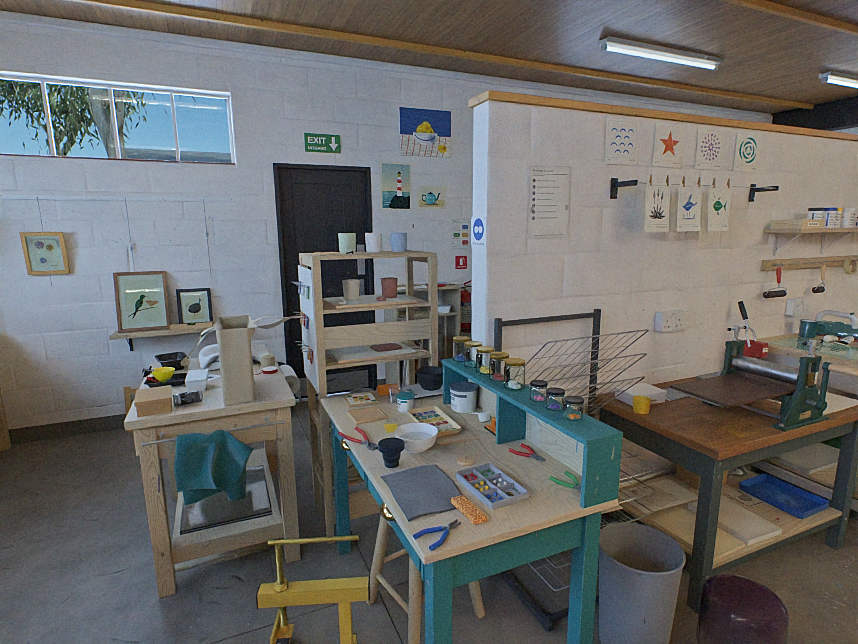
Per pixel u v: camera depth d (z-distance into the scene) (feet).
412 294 8.778
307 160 13.201
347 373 14.968
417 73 13.867
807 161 8.867
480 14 10.528
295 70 12.691
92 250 11.593
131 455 10.988
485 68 14.086
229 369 6.567
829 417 6.721
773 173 8.572
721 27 11.327
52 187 11.084
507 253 6.651
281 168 13.143
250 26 10.685
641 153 7.290
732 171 8.132
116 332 11.831
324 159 13.372
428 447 5.405
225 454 6.541
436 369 7.669
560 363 7.376
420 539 3.948
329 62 12.883
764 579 6.962
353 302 7.627
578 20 10.876
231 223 12.710
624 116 7.044
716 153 7.878
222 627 6.203
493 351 6.059
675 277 8.028
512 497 4.428
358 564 7.348
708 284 8.381
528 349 7.077
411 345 8.583
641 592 5.321
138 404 6.207
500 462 5.235
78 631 6.160
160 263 12.220
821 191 9.207
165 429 6.389
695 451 6.240
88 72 10.990
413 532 4.040
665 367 8.300
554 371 7.337
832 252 9.665
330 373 14.755
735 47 12.603
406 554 7.564
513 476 4.937
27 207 10.963
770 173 8.536
